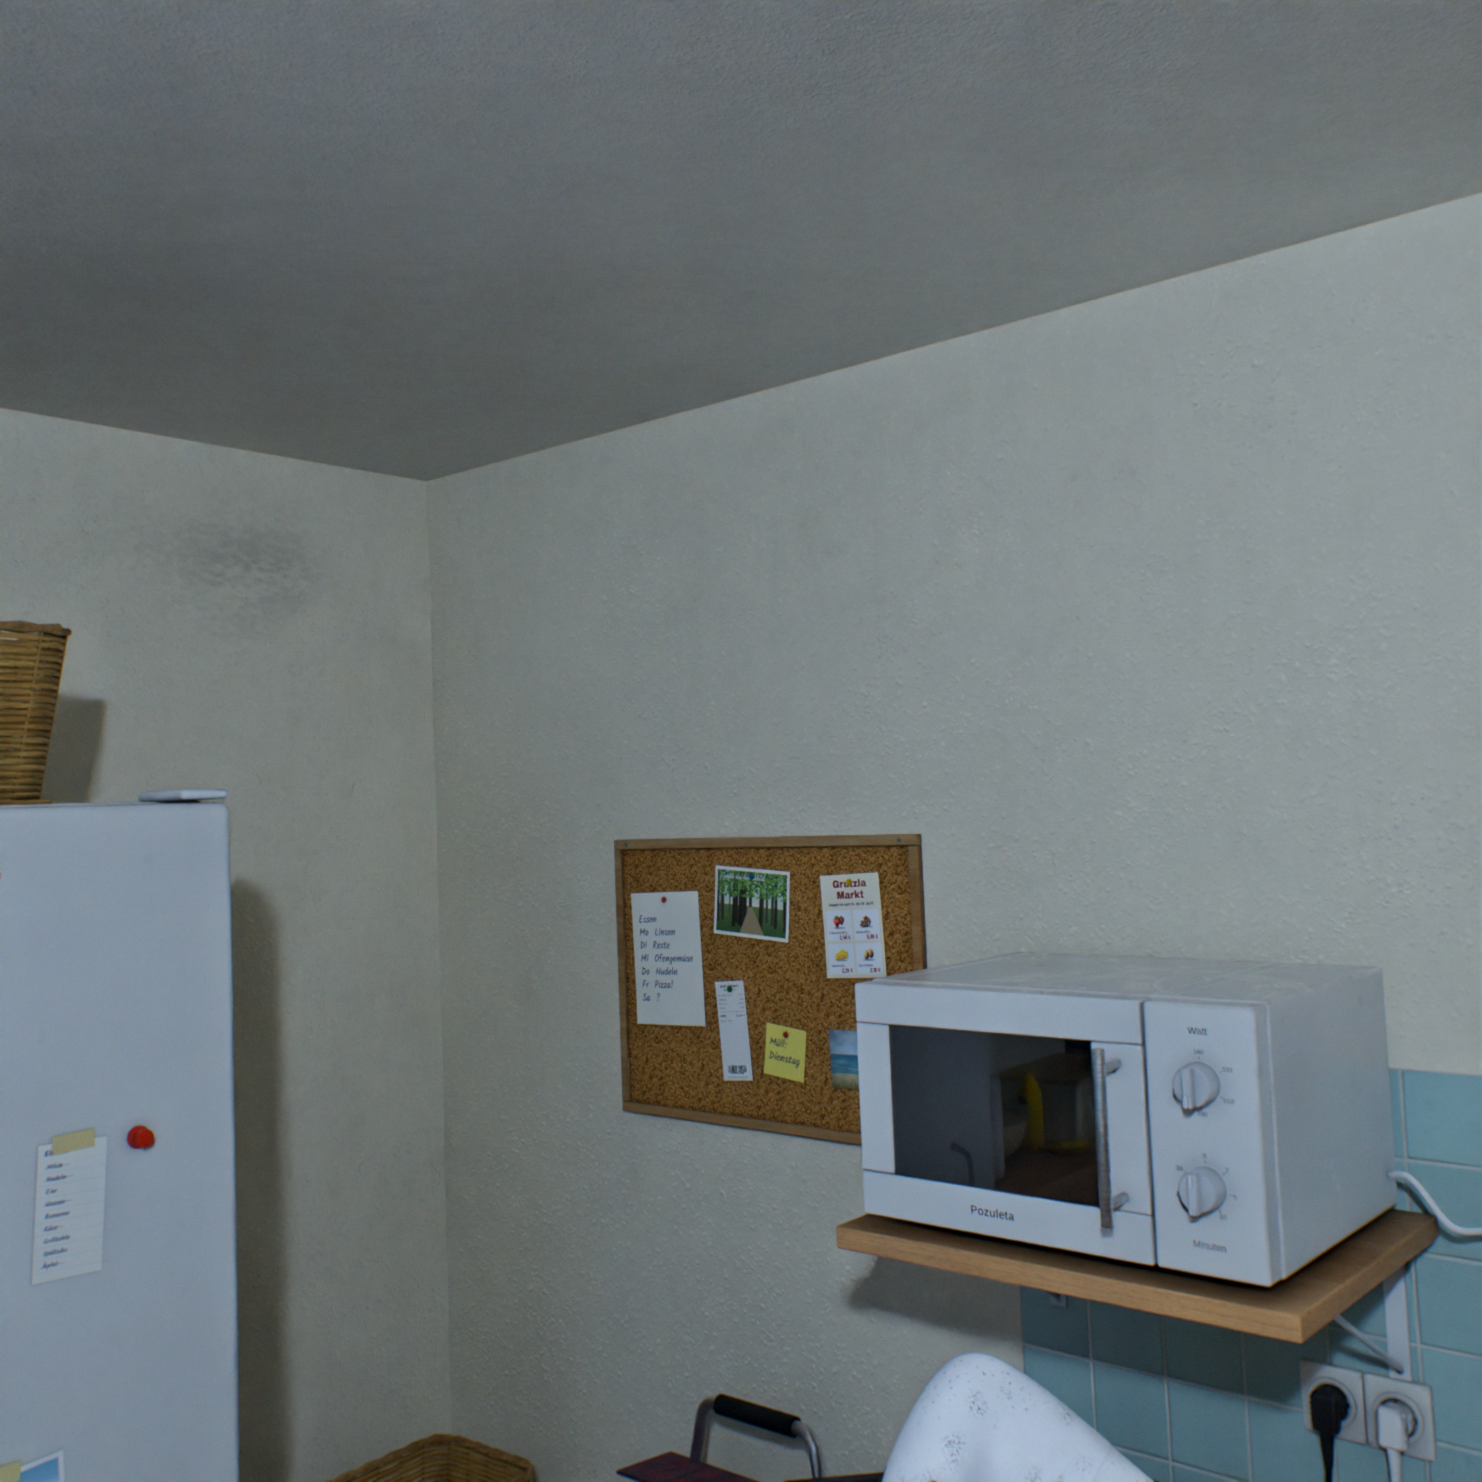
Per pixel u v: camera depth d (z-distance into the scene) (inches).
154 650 95.21
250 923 99.02
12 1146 62.03
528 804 104.30
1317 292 69.47
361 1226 103.96
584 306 74.75
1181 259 71.48
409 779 109.30
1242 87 54.30
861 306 76.33
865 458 85.98
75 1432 63.28
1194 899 72.82
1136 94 54.47
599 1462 98.72
